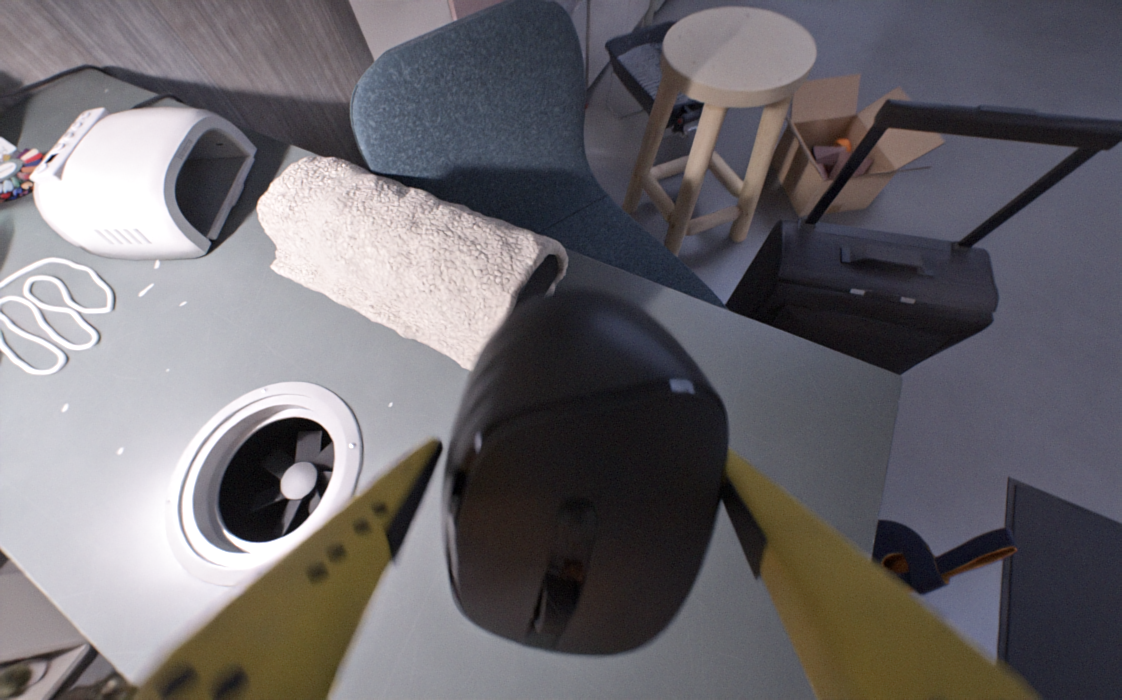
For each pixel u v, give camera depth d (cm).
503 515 10.5
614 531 10.1
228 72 99.2
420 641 32.6
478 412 11.1
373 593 8.7
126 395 44.6
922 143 130.4
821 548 8.4
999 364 119.9
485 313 38.2
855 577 7.7
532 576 10.8
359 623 8.1
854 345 84.5
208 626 6.9
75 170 47.0
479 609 12.1
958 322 74.9
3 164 62.1
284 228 45.9
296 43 109.9
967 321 74.3
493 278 37.6
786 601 7.9
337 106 127.4
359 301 47.0
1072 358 119.2
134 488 39.8
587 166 82.5
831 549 8.3
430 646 32.4
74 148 48.5
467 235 40.3
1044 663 88.9
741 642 31.1
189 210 55.8
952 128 59.8
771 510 9.5
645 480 9.9
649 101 150.4
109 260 54.0
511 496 10.4
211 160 60.4
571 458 10.0
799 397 39.3
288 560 8.3
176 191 57.8
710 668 30.5
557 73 65.9
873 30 198.4
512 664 31.5
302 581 7.8
